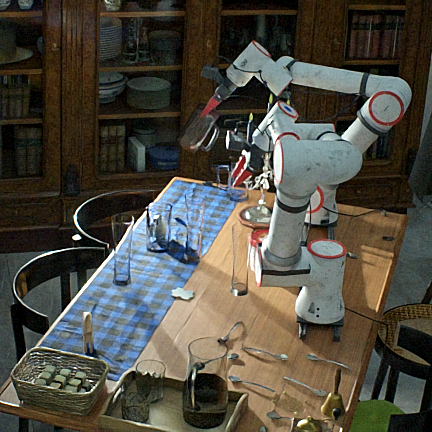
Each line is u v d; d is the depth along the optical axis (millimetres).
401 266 5091
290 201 2792
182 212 3762
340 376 2670
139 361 2884
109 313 3104
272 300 3230
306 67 3516
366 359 2959
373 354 4360
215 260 3447
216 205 3830
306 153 2695
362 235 3673
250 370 2874
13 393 2708
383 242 3632
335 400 2687
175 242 3546
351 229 3712
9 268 4858
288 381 2835
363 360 2947
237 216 3729
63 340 2955
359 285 3344
